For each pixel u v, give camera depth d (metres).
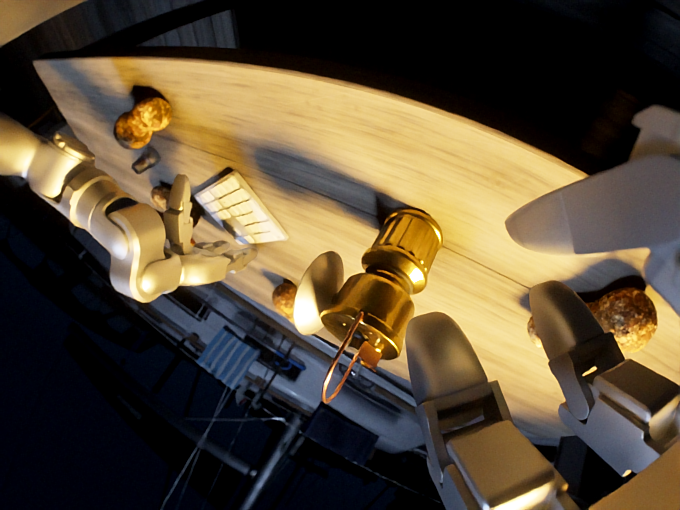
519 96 0.594
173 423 3.247
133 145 0.317
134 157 0.452
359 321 0.185
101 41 0.430
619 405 0.065
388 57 0.677
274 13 0.684
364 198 0.273
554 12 0.528
